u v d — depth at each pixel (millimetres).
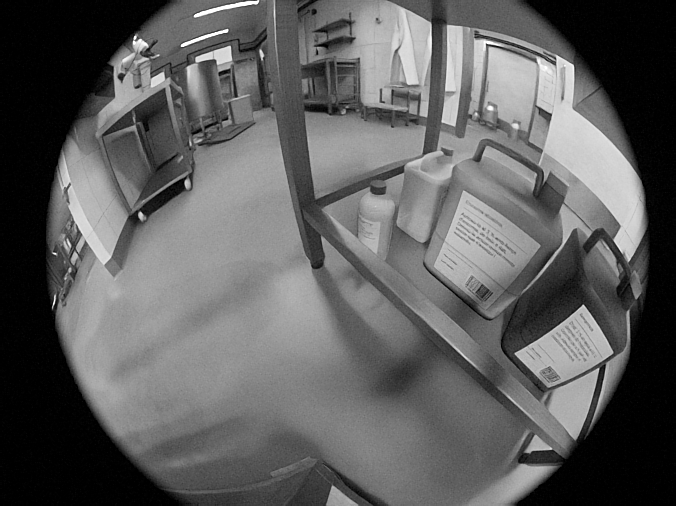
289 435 261
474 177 304
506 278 321
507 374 156
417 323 245
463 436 225
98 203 356
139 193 946
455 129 1611
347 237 333
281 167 1062
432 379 339
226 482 124
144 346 330
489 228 318
